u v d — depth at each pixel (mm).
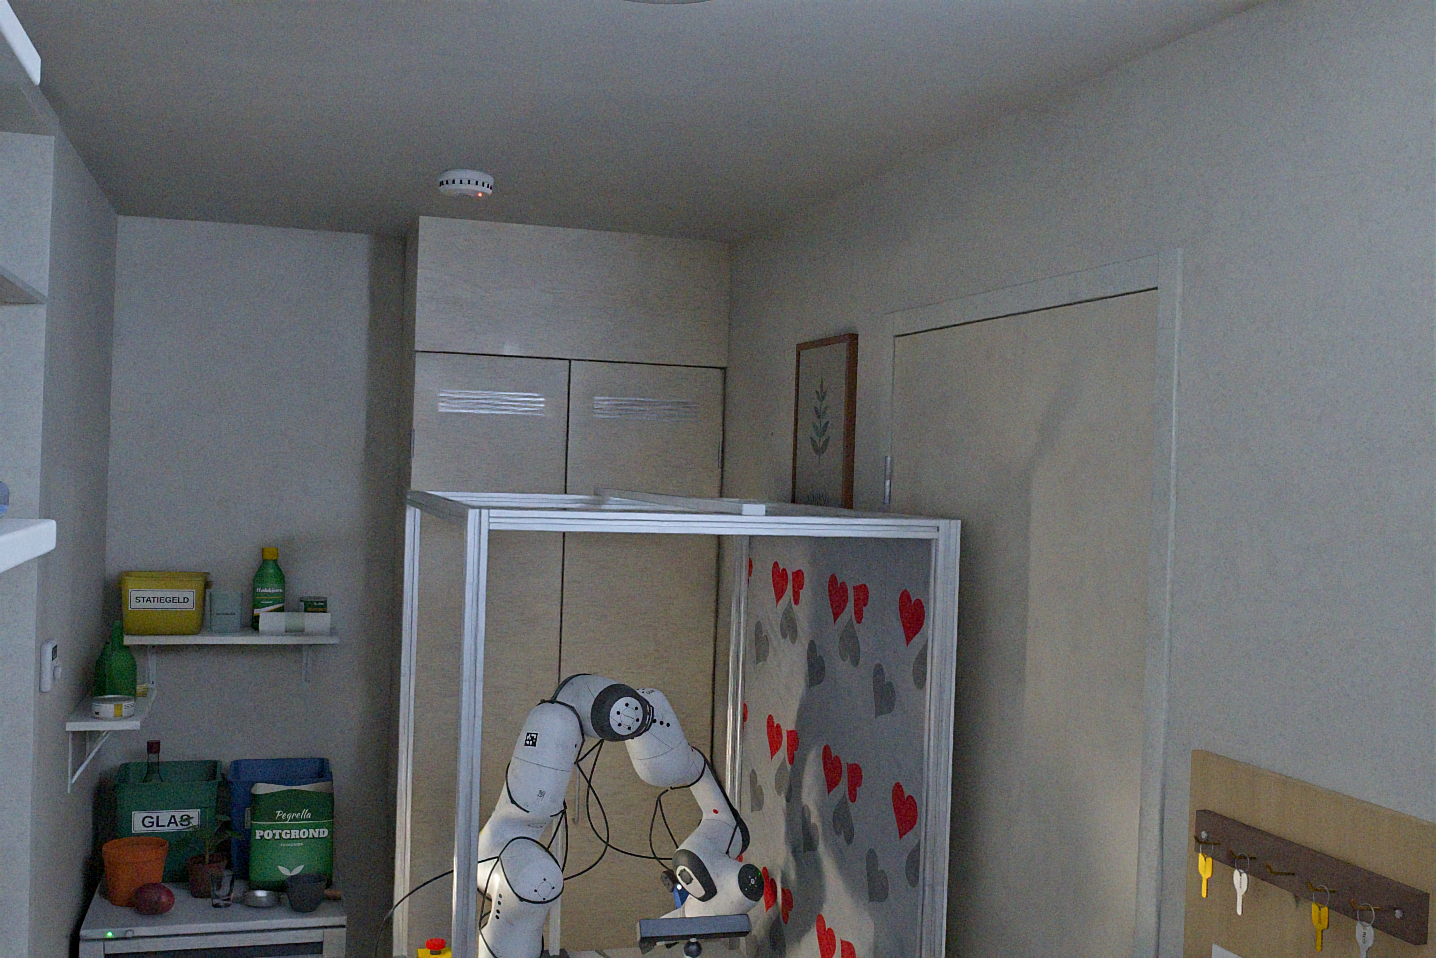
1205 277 1762
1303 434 1584
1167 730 1808
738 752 3167
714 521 2085
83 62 2106
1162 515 1821
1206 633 1738
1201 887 1702
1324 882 1481
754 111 2283
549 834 3485
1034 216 2170
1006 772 2190
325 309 3645
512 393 3445
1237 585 1685
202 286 3553
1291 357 1607
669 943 2840
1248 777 1628
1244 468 1680
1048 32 1821
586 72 2086
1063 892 2022
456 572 3410
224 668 3578
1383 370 1471
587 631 3509
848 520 2148
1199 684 1748
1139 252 1901
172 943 2985
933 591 2212
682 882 2701
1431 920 1361
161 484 3528
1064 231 2085
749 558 3167
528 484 3461
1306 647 1568
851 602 2597
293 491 3626
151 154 2758
